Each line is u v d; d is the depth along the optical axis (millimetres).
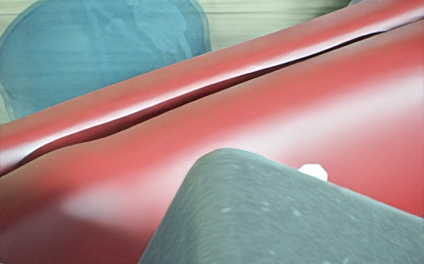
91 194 116
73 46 268
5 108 285
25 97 283
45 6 248
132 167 120
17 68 269
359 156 133
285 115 129
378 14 157
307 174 53
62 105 148
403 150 135
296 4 282
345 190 53
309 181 51
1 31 251
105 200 117
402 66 134
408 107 134
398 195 138
